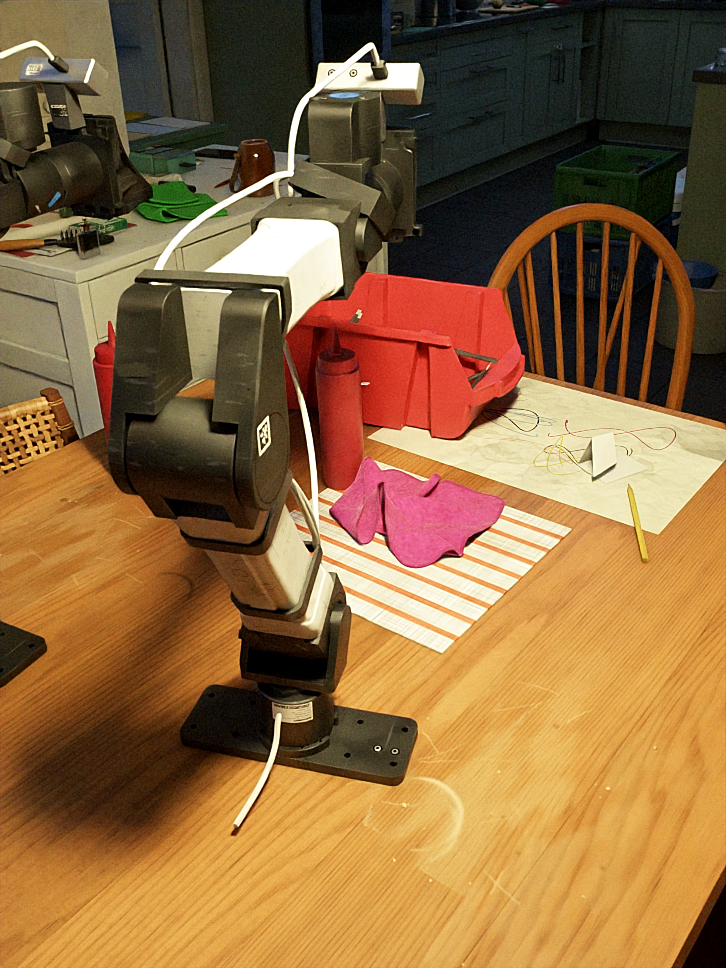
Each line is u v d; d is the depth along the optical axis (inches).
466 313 54.39
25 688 35.56
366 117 29.58
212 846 29.19
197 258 81.33
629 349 138.23
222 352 21.03
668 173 155.62
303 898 27.53
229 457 21.16
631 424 52.57
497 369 51.21
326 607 29.80
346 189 28.91
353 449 46.16
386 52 178.48
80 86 36.14
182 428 21.53
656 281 70.65
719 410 120.51
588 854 28.55
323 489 47.51
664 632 37.31
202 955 26.06
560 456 49.67
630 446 50.40
